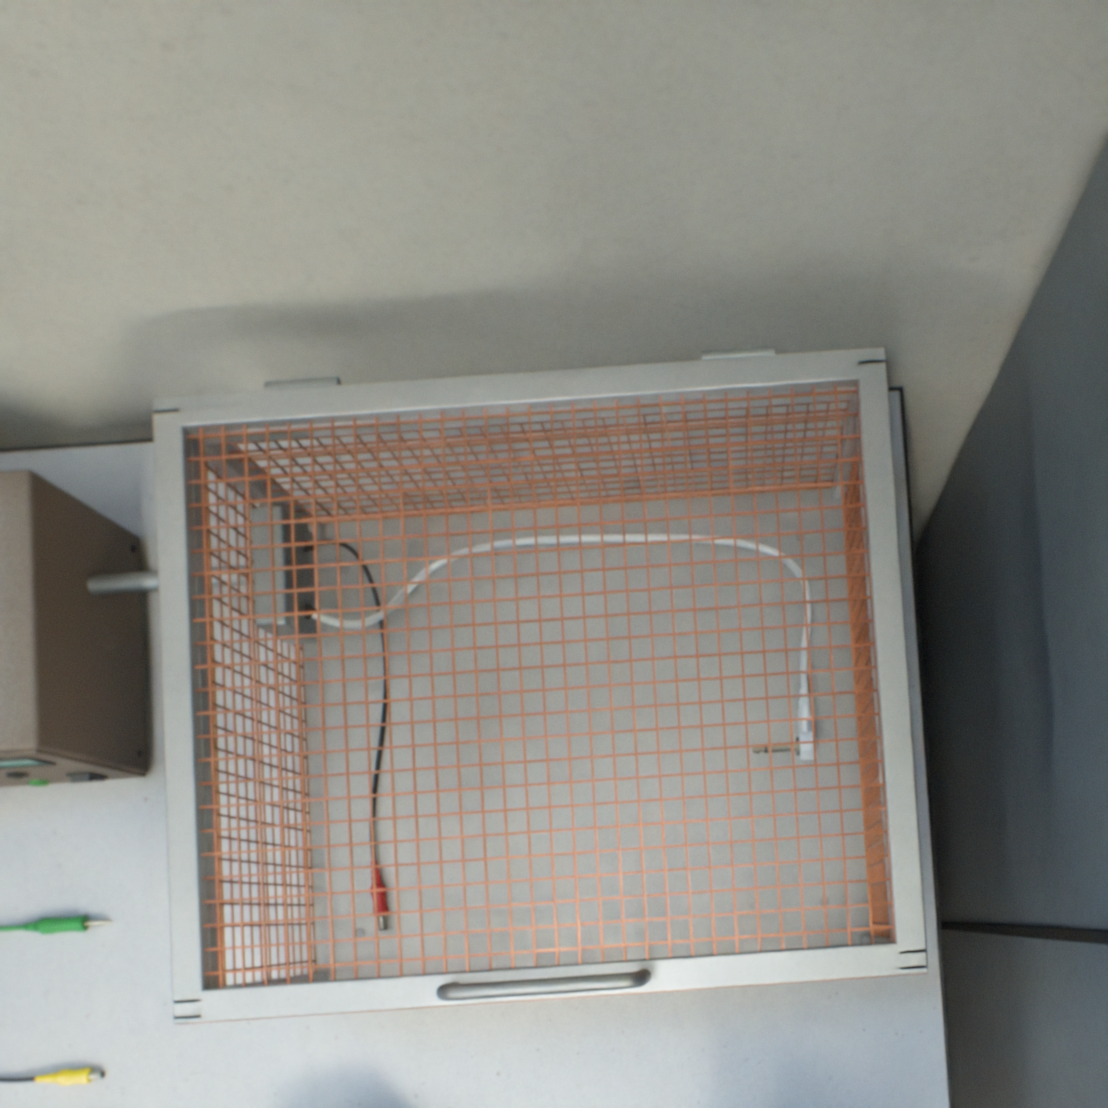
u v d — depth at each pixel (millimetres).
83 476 783
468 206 590
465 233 613
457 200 585
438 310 687
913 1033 760
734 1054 760
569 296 681
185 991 584
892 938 597
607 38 484
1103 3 484
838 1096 758
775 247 645
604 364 767
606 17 473
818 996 762
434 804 764
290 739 773
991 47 504
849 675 767
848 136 556
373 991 583
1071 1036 710
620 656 768
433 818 763
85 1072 753
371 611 771
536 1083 760
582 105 523
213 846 606
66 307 657
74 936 767
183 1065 762
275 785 710
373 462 783
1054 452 671
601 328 720
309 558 719
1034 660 743
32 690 644
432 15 466
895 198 608
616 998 762
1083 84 531
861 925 758
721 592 770
